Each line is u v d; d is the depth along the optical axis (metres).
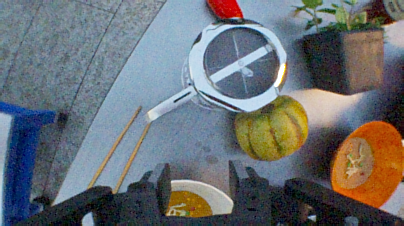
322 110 0.391
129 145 0.362
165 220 0.085
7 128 0.495
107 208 0.107
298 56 0.378
